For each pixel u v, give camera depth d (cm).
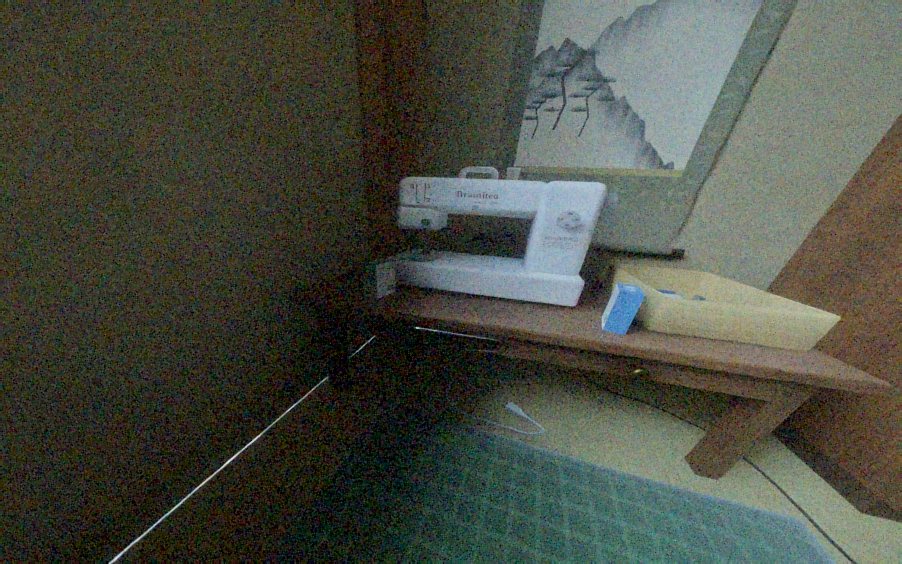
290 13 37.8
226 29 30.9
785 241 57.3
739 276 62.5
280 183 41.8
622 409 59.8
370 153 61.2
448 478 32.2
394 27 56.1
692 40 47.1
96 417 27.1
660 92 51.1
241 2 31.8
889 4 40.9
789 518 31.6
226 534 33.8
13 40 19.0
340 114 51.2
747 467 47.4
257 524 35.0
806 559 27.0
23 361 22.2
